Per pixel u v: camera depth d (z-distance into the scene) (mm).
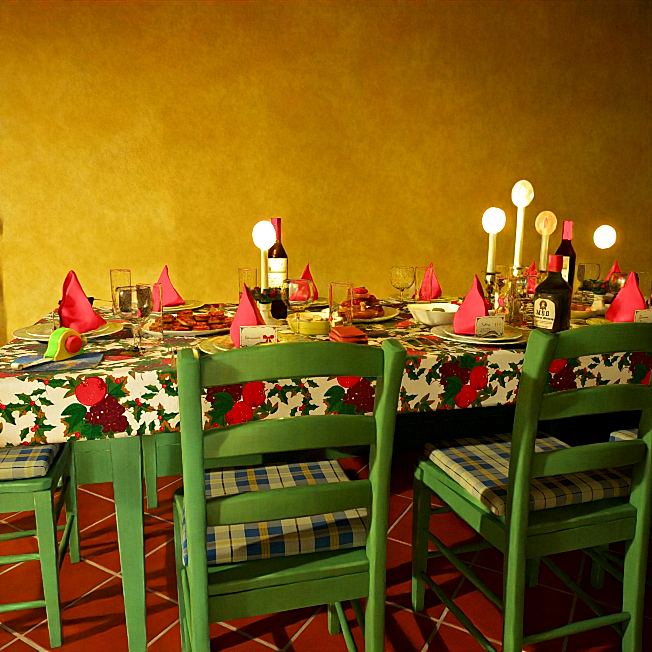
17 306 2552
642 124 3245
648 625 1510
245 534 1044
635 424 3001
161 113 2574
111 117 2523
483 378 1348
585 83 3106
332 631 1465
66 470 1709
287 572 1000
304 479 1269
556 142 3120
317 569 1011
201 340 1468
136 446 1213
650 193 3338
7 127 2424
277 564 1022
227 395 1192
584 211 3241
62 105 2465
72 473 1715
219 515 934
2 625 1494
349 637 1282
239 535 1040
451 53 2880
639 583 1251
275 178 2756
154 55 2526
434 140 2935
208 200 2692
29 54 2400
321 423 928
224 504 931
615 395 1119
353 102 2792
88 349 1353
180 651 1408
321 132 2776
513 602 1155
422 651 1416
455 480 1344
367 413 1284
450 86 2908
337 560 1036
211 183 2682
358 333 1289
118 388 1130
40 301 2574
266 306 1686
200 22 2552
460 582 1693
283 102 2705
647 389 1158
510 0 2914
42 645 1422
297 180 2785
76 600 1597
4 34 2364
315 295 2029
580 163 3182
